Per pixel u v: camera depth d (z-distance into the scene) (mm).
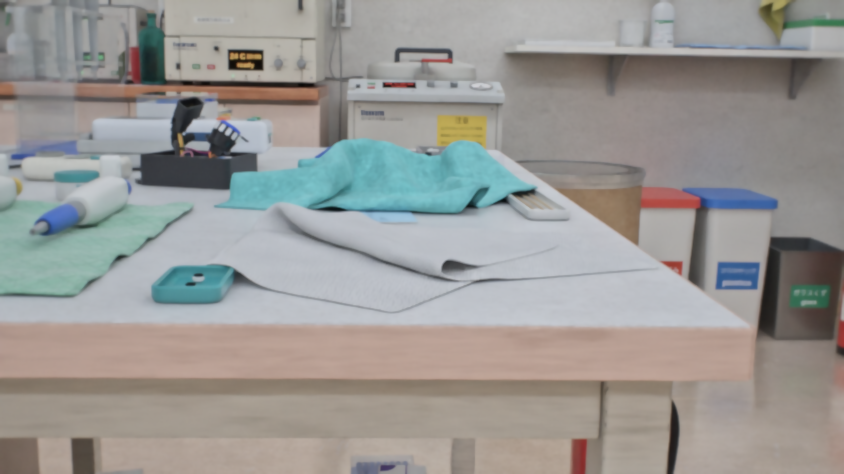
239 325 485
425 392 535
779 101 3456
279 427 535
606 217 2410
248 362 488
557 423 542
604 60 3403
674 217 3148
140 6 3303
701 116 3454
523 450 2270
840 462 2234
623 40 3268
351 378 492
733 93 3444
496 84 2863
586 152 3461
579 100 3426
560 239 711
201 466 2145
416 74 2881
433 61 2878
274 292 552
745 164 3494
